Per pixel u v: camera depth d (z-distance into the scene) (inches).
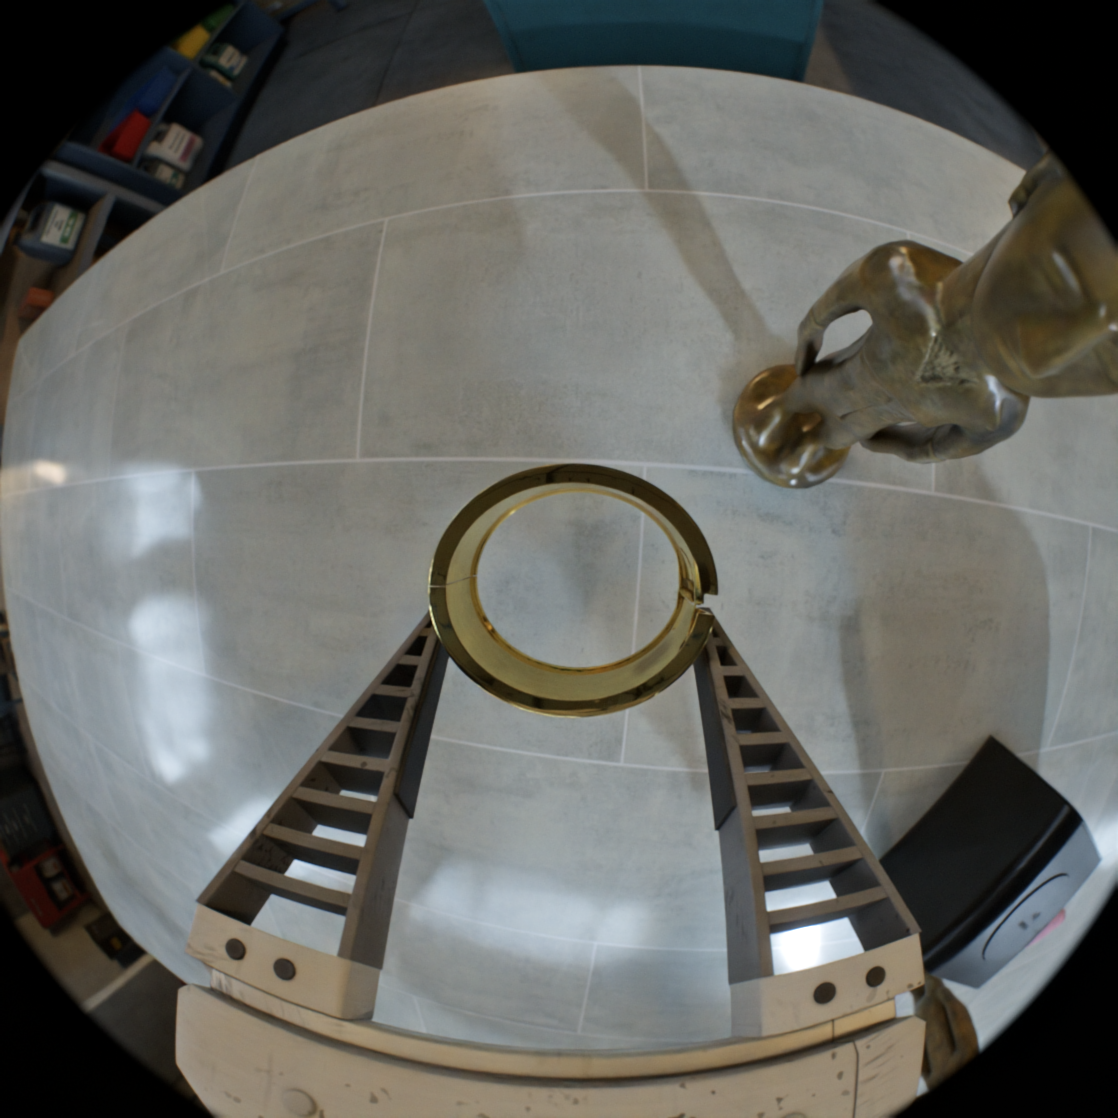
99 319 12.77
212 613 12.23
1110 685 7.03
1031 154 22.68
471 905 11.67
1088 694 7.33
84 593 14.28
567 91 8.47
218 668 12.46
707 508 9.29
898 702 8.84
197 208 11.09
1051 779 7.79
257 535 11.50
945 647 8.48
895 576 8.62
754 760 3.96
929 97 26.45
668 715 9.92
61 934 73.77
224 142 44.55
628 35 16.59
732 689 4.57
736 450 9.04
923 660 8.63
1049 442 7.19
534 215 9.17
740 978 2.44
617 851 10.55
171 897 16.59
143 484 12.50
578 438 9.62
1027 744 8.02
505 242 9.37
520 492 4.87
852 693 9.06
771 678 9.40
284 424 10.97
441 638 4.69
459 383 9.96
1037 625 7.78
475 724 10.82
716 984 10.57
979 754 7.95
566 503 9.83
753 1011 2.06
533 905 11.25
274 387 10.93
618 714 10.13
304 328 10.58
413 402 10.21
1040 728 7.88
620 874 10.62
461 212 9.46
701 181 8.32
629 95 8.20
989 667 8.22
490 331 9.70
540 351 9.55
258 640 11.91
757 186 8.07
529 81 8.58
